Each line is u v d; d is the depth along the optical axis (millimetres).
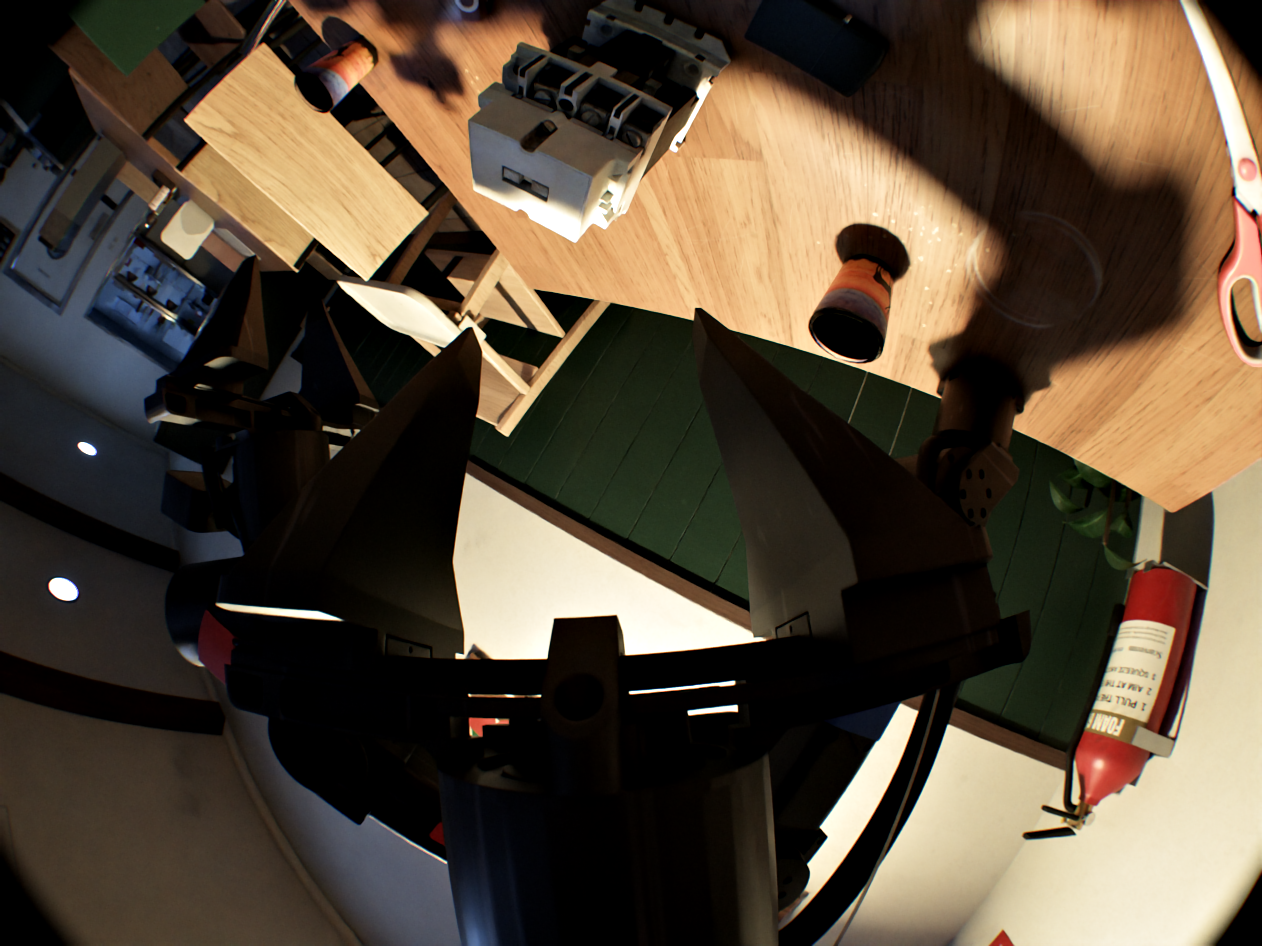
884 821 69
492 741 88
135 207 2067
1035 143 108
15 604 606
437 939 812
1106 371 178
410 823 168
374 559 69
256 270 161
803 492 69
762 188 239
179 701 1234
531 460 1277
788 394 81
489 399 1205
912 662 55
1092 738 390
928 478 234
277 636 66
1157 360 138
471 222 1875
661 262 369
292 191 483
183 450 1962
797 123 180
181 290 6191
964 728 665
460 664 74
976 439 248
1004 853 515
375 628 67
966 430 251
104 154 470
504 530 1238
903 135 152
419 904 878
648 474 1133
